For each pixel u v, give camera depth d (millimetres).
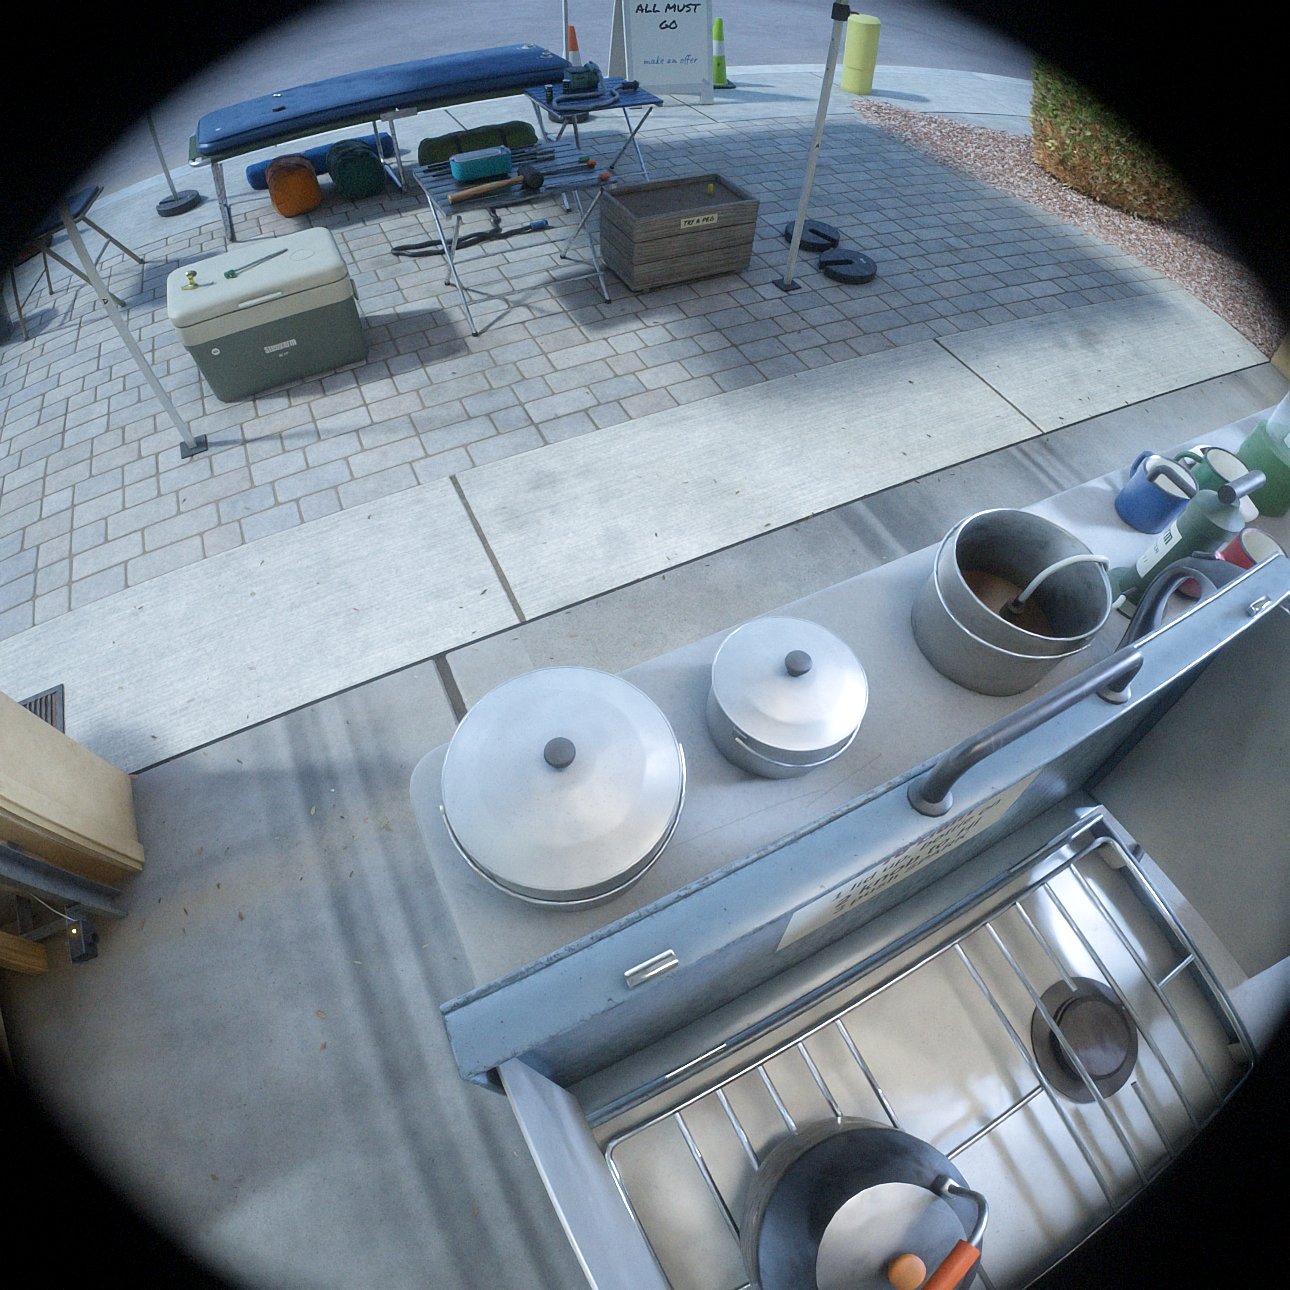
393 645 1604
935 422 2107
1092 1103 460
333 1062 1130
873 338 2355
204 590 1681
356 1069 1126
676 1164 445
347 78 2661
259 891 1287
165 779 1404
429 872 1322
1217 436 1000
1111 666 259
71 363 2260
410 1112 1094
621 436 2020
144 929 1232
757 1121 461
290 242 1989
